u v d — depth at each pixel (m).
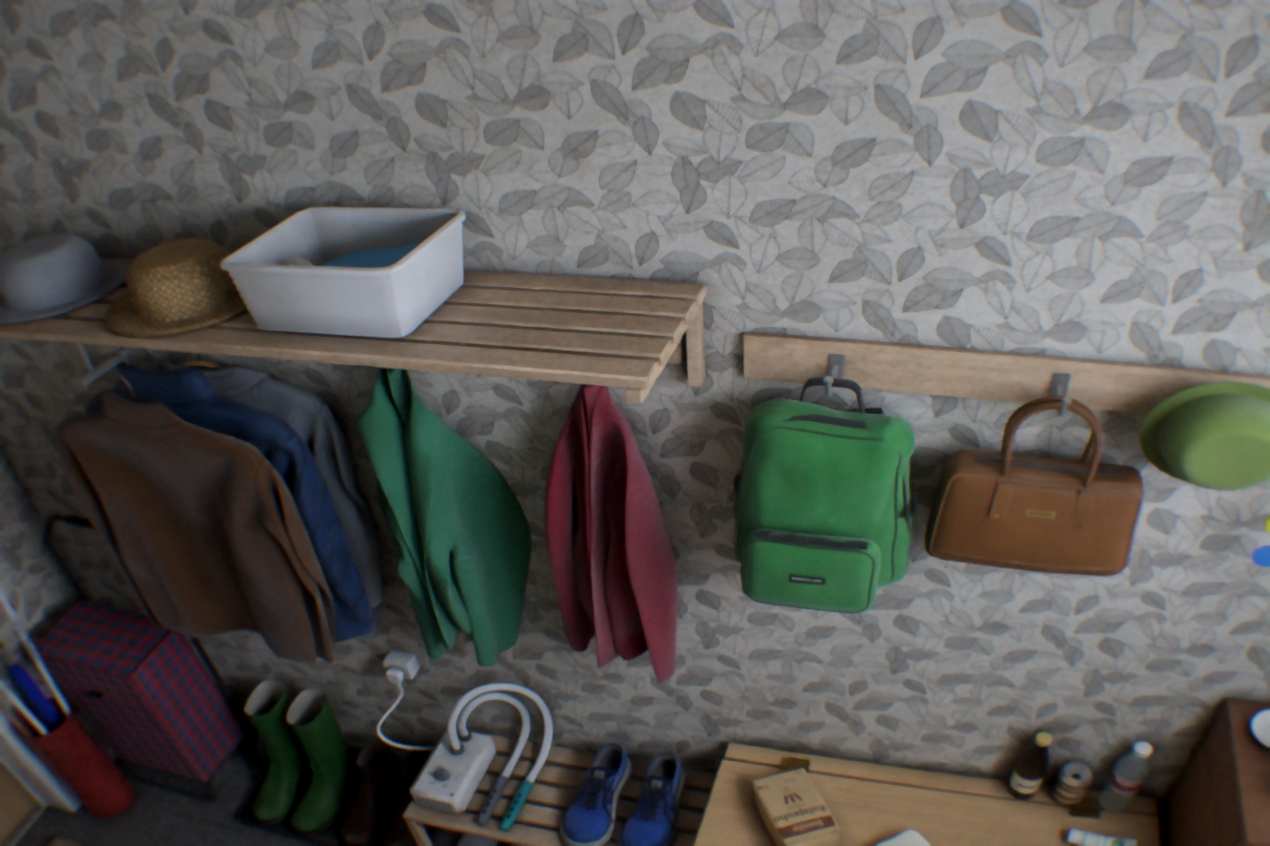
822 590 1.547
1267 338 1.303
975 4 1.129
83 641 2.314
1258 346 1.314
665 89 1.304
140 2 1.398
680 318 1.390
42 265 1.518
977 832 1.968
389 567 2.142
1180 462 1.309
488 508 1.910
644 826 2.136
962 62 1.180
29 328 1.494
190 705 2.453
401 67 1.375
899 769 2.128
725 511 1.779
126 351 1.605
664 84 1.300
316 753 2.502
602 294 1.472
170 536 1.902
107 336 1.444
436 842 2.486
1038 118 1.200
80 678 2.302
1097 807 1.986
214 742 2.561
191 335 1.425
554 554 1.796
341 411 1.864
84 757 2.410
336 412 1.870
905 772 2.119
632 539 1.685
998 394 1.462
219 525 1.858
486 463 1.841
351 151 1.488
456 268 1.477
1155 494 1.520
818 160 1.316
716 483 1.741
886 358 1.473
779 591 1.569
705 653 2.057
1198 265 1.265
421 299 1.385
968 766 2.097
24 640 2.198
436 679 2.391
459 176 1.472
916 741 2.081
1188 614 1.661
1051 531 1.453
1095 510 1.422
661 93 1.309
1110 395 1.412
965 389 1.472
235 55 1.423
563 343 1.329
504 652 2.239
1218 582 1.599
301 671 2.546
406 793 2.494
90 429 1.717
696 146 1.348
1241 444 1.264
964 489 1.463
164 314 1.456
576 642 2.000
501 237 1.524
